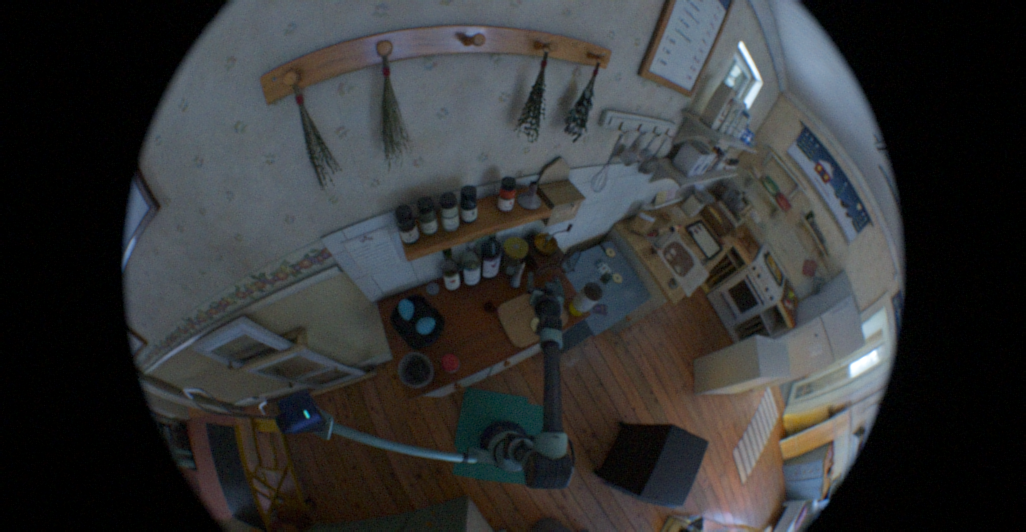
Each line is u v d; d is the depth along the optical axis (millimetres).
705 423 1454
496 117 495
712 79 586
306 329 747
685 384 1663
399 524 687
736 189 1722
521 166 676
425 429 1288
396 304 867
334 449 1036
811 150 795
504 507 1054
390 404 1328
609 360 1730
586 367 1681
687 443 881
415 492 1020
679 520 839
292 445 922
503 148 588
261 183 286
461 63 344
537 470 253
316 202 417
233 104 132
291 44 138
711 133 650
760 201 1603
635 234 1366
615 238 1432
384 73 254
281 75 163
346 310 809
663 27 339
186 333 261
